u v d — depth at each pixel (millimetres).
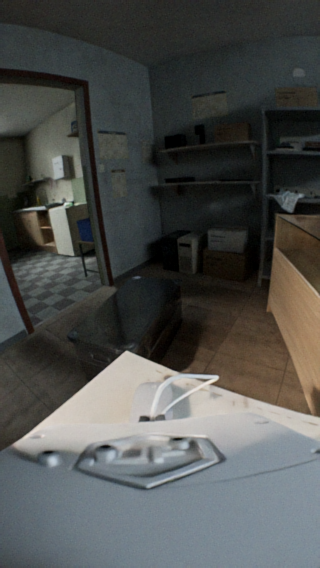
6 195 4251
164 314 1399
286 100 1423
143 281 1704
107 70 1778
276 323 1643
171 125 2444
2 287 1489
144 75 2213
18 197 4508
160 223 3094
